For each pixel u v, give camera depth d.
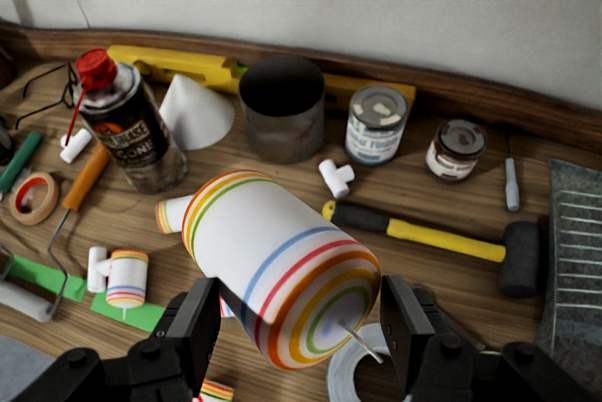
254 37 0.656
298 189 0.605
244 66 0.692
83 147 0.662
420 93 0.637
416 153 0.632
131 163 0.535
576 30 0.469
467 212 0.572
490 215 0.568
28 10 0.714
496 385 0.083
